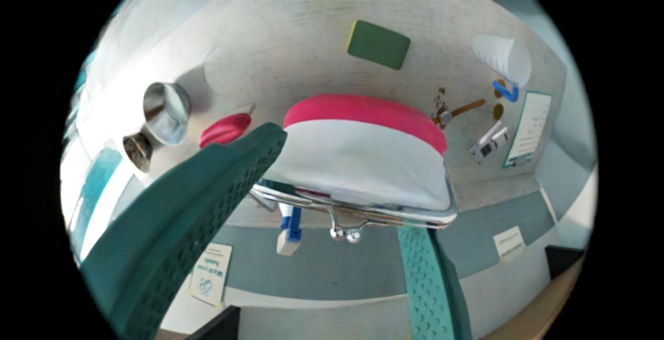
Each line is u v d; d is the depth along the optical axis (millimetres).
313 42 261
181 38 208
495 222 399
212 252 463
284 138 77
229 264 437
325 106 113
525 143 357
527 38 131
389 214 69
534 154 389
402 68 287
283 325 316
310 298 366
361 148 89
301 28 241
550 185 326
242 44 252
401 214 69
